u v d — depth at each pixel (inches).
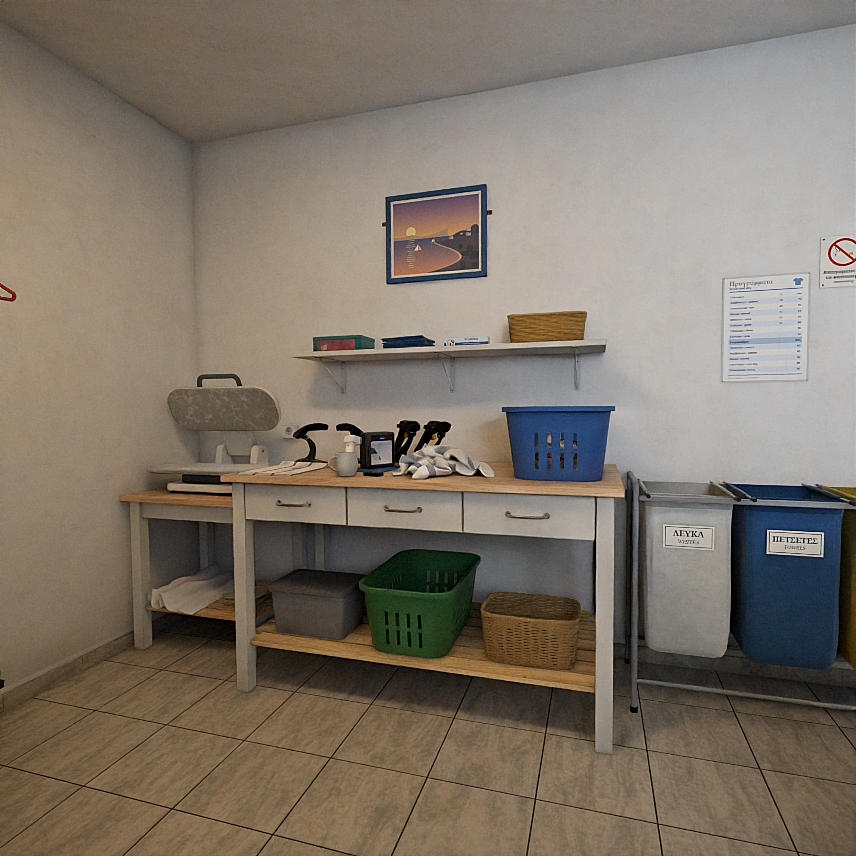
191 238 117.31
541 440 73.47
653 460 92.80
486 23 81.03
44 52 85.94
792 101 84.49
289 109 103.92
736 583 80.20
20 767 67.92
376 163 104.96
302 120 107.93
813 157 84.02
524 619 75.47
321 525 108.69
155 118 106.76
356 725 76.35
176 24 80.73
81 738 73.83
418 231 102.68
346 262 107.76
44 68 85.95
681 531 77.30
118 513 99.77
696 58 88.09
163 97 99.60
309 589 85.78
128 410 101.77
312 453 100.24
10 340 81.20
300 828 57.72
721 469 89.79
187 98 99.98
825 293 84.38
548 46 86.32
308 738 73.43
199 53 87.35
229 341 116.57
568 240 95.22
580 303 95.11
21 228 82.66
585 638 85.31
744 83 86.28
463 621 88.82
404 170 103.38
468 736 73.60
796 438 86.43
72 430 90.91
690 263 89.73
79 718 78.63
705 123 88.15
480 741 72.48
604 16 79.76
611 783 64.21
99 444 95.87
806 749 70.26
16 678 82.34
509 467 90.84
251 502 83.56
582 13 79.12
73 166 90.80
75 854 54.55
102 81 94.60
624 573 95.04
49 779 65.67
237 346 116.04
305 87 96.84
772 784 63.83
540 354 97.53
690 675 89.73
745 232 87.19
